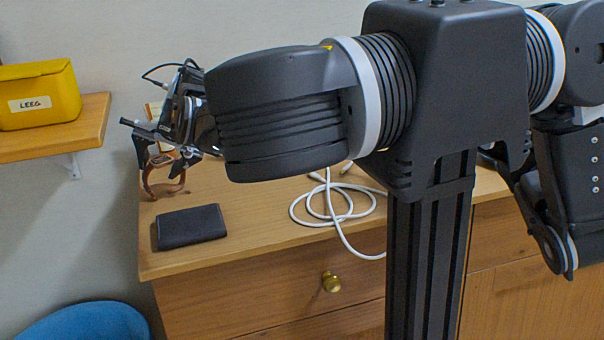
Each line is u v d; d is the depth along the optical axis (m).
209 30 1.016
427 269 0.499
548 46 0.411
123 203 1.127
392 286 0.554
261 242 0.754
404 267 0.505
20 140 0.779
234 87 0.330
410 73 0.364
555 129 0.485
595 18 0.425
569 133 0.470
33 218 1.078
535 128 0.510
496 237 0.923
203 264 0.731
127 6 0.949
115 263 1.189
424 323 0.534
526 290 1.038
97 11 0.937
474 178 0.455
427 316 0.527
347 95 0.373
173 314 0.773
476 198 0.841
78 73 0.975
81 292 1.196
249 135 0.340
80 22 0.936
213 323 0.806
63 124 0.834
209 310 0.792
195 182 0.950
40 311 1.185
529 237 0.953
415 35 0.362
